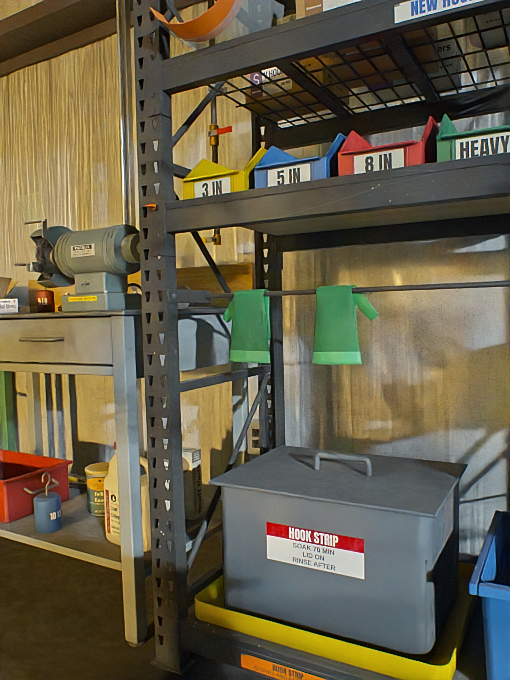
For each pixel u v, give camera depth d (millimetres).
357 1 1089
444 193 999
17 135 2863
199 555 2038
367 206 1070
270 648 1241
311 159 1162
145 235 1365
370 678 1126
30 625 1584
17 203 2888
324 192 1112
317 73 1467
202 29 1185
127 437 1437
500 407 1792
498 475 1806
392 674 1125
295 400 2156
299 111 1649
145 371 1364
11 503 1861
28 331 1611
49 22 2507
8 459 2254
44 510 1755
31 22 2500
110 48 2522
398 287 1202
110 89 2536
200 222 1263
